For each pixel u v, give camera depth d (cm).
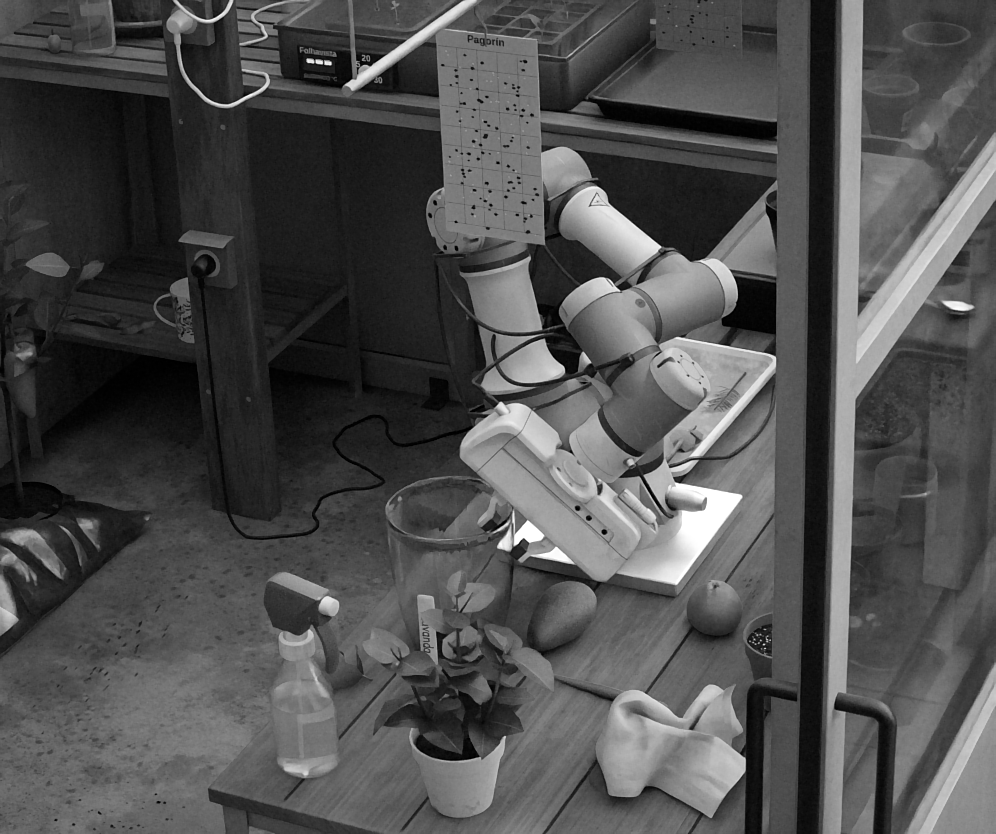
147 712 398.5
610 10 424.9
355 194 479.8
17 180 460.2
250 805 243.3
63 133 471.0
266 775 246.2
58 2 461.9
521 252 261.8
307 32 410.7
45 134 465.8
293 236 490.4
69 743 391.7
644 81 407.5
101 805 377.1
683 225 452.4
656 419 246.0
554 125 393.6
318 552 439.6
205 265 423.3
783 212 182.5
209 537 445.6
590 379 270.0
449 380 485.2
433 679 227.1
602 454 248.5
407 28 413.2
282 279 477.5
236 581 432.2
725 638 264.1
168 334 458.1
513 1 422.0
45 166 467.6
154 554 441.2
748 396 306.0
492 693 233.6
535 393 263.3
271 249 494.2
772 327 325.3
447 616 231.7
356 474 463.3
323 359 495.9
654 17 436.2
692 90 403.3
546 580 275.6
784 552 195.7
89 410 489.8
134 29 436.0
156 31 437.2
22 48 437.0
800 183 180.9
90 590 431.5
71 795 379.6
